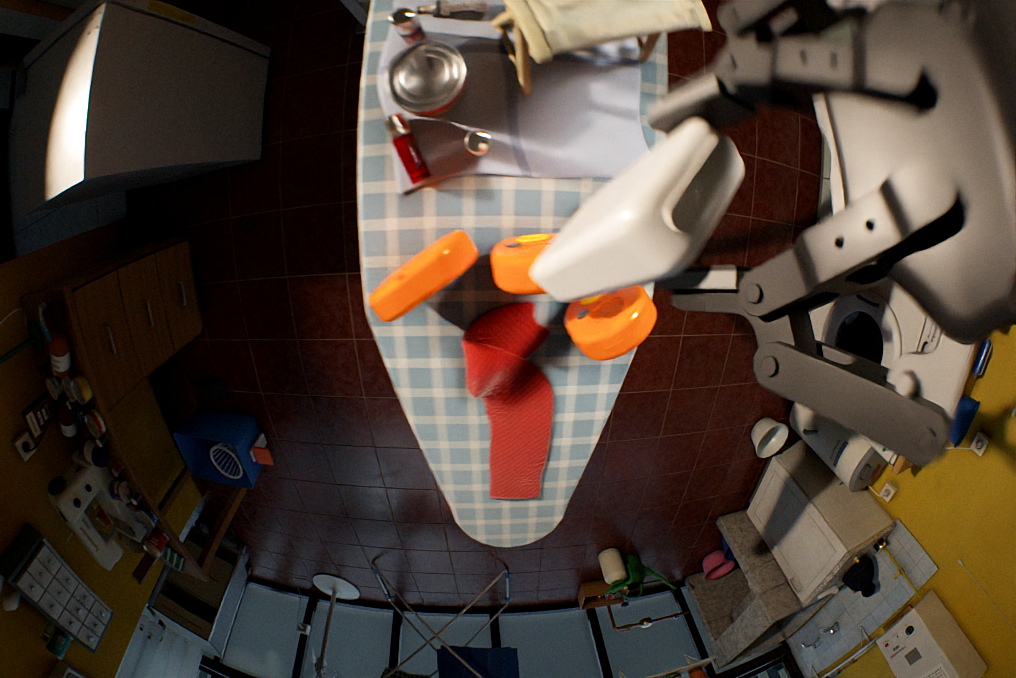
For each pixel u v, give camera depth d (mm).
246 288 1262
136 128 426
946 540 765
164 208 1058
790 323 86
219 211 1127
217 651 1095
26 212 255
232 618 1466
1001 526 469
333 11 909
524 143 417
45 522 357
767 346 88
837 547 1180
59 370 444
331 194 1189
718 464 1880
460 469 581
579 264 142
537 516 640
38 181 247
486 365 488
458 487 595
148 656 825
